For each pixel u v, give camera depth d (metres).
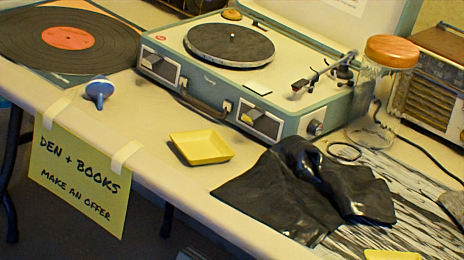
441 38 1.910
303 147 1.695
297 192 1.656
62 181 1.807
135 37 2.067
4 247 2.626
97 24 2.090
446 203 1.692
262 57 1.861
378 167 1.788
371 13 1.974
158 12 2.212
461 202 1.687
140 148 1.710
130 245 2.721
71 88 1.844
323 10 2.035
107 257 2.660
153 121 1.795
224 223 1.585
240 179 1.668
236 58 1.839
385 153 1.836
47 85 1.843
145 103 1.847
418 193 1.734
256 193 1.640
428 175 1.793
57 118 1.777
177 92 1.887
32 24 2.038
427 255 1.578
